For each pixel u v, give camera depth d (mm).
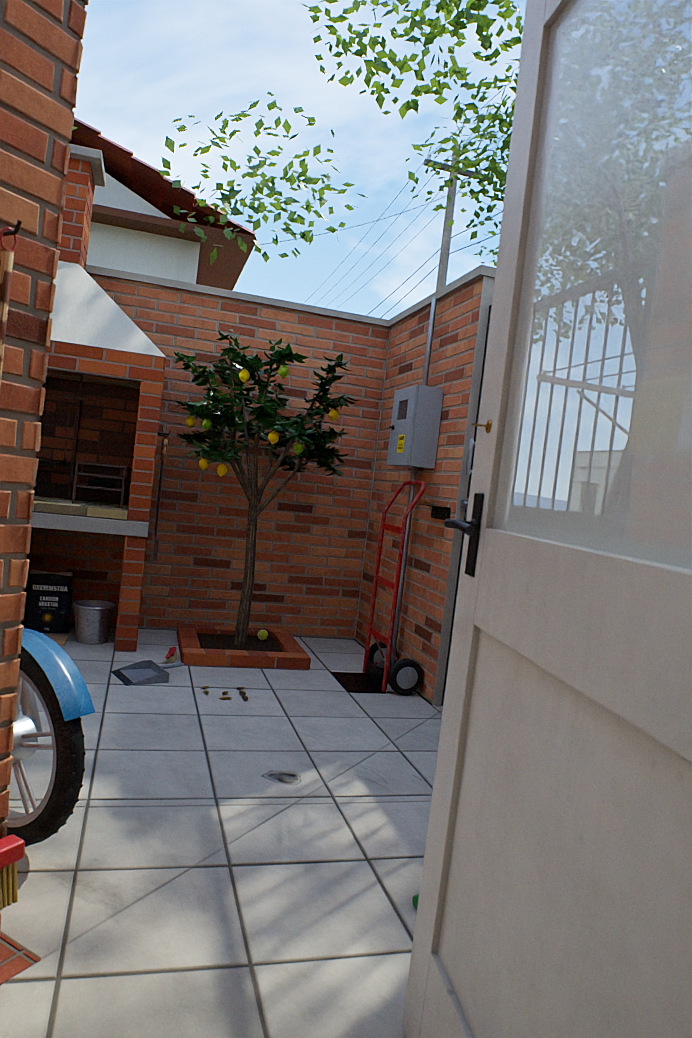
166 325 4395
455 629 1302
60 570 4327
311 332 4656
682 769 655
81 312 3778
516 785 1006
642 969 676
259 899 1738
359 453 4811
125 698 3124
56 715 1718
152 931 1565
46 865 1768
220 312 4481
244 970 1475
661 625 691
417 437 3780
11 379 1331
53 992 1344
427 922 1275
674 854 651
